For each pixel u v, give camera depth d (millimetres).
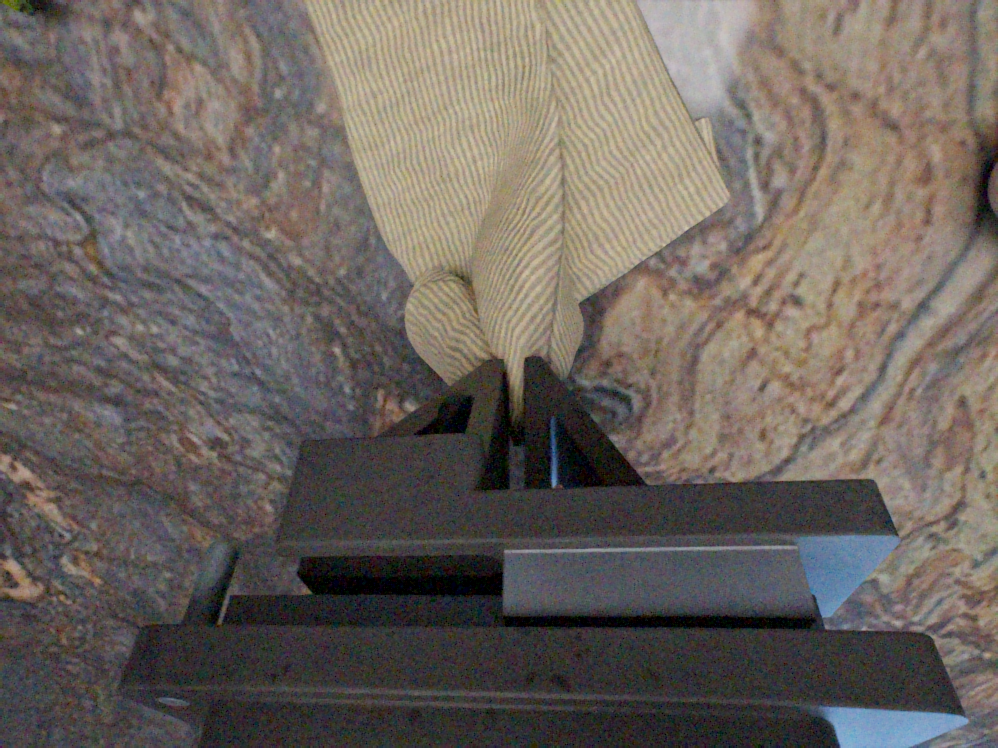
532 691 63
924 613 261
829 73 172
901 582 254
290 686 67
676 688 61
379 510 79
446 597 79
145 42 185
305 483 84
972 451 223
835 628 270
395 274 212
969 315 200
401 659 67
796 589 67
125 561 293
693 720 62
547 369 124
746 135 181
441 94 177
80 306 230
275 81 186
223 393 242
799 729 61
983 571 248
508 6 159
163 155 200
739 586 69
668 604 69
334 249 210
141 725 357
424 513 78
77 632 322
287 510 82
